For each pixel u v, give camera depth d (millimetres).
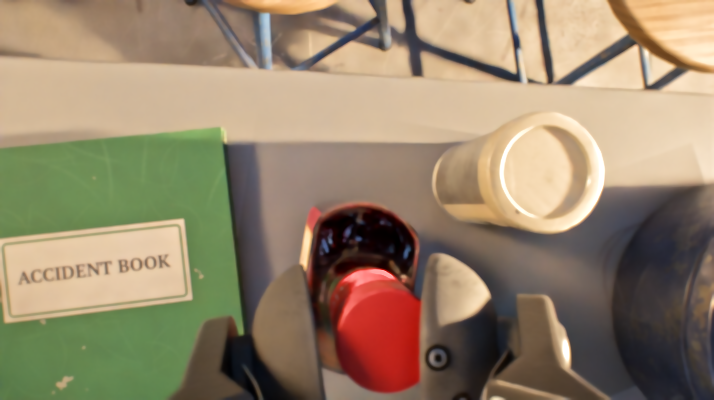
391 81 272
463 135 275
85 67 257
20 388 240
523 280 277
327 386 265
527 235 277
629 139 284
